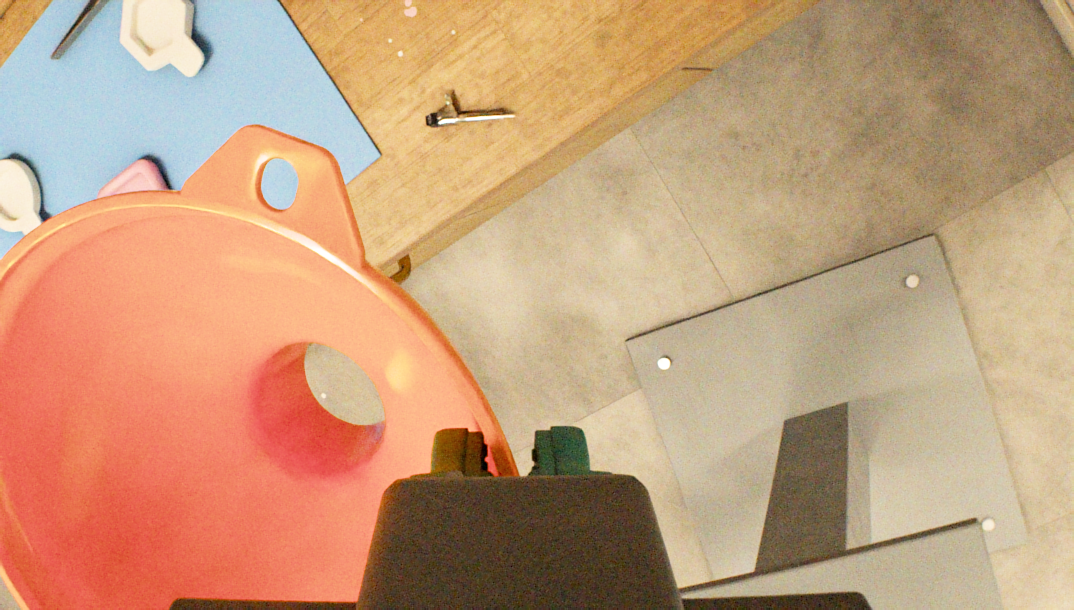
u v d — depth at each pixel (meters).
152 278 0.235
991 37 1.116
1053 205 1.130
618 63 0.478
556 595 0.086
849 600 0.116
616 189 1.392
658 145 1.349
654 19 0.464
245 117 0.581
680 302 1.391
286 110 0.568
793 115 1.255
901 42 1.169
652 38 0.467
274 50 0.561
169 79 0.600
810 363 1.313
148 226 0.209
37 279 0.213
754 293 1.339
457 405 0.221
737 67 1.273
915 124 1.187
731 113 1.292
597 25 0.478
